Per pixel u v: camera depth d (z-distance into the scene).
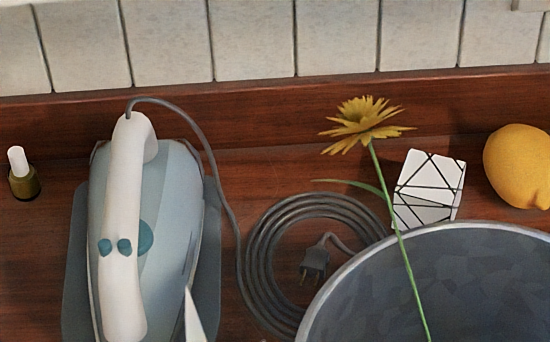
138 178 0.963
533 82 1.110
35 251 1.092
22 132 1.125
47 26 1.032
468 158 1.149
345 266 0.794
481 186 1.126
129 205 0.940
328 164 1.150
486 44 1.082
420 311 0.812
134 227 0.933
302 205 1.118
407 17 1.049
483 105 1.133
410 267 0.837
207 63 1.082
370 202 1.117
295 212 1.107
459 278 0.856
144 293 0.966
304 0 1.026
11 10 1.013
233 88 1.098
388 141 1.167
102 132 1.132
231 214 1.097
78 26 1.034
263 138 1.153
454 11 1.046
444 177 1.061
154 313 0.972
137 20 1.033
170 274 1.000
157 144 1.060
